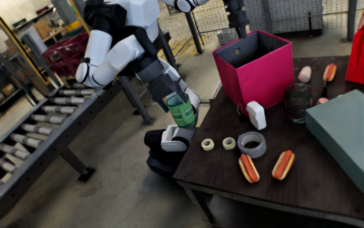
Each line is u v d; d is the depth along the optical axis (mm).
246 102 1080
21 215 2106
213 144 1062
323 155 833
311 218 1060
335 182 738
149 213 1664
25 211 2131
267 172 866
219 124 1164
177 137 1653
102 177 2137
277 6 2701
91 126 2953
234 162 954
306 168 820
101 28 923
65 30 5830
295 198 753
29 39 2821
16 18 5479
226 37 3289
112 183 2031
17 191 1672
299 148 895
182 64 3129
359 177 661
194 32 3310
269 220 1133
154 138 1758
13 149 2131
